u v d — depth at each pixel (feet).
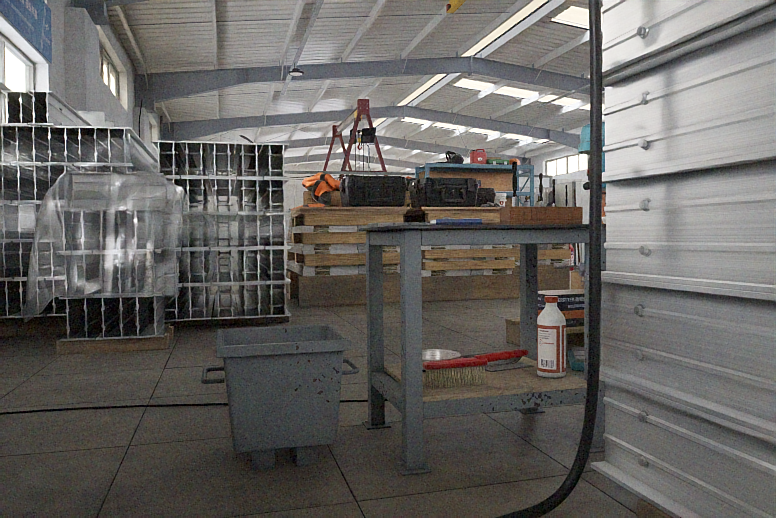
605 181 4.053
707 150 3.308
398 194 16.392
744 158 2.937
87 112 19.880
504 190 32.098
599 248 3.863
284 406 4.624
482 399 4.738
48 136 10.790
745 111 3.056
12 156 11.096
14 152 11.208
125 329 9.882
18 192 10.698
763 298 2.837
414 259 4.554
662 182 3.663
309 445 4.713
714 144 3.259
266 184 12.856
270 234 11.983
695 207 3.407
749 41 3.021
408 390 4.572
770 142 2.920
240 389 4.523
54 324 11.549
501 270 17.137
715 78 3.224
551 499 3.836
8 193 10.855
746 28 3.001
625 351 4.020
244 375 4.519
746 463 3.056
